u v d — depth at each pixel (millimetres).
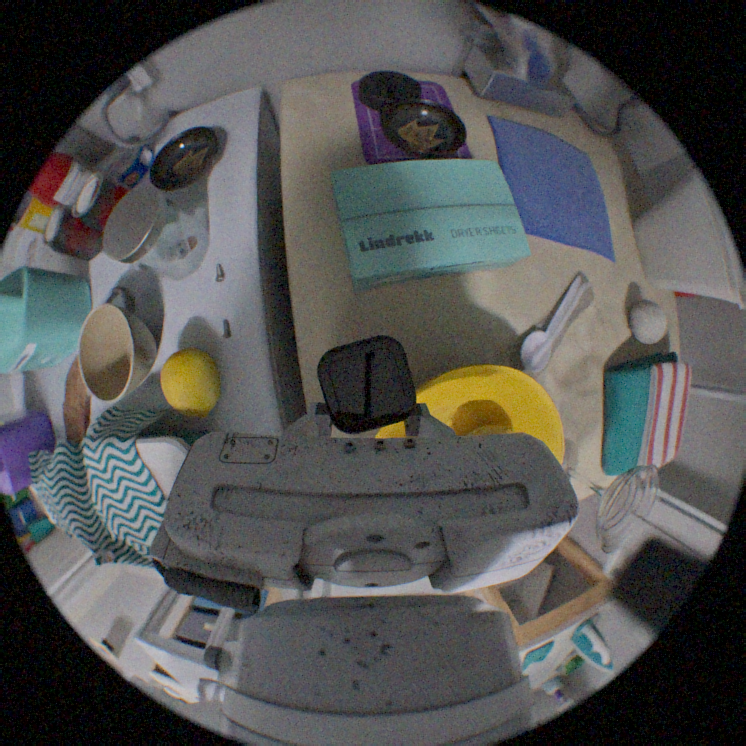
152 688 185
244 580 84
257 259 266
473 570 90
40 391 250
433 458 132
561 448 221
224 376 273
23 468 166
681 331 435
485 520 95
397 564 94
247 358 273
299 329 274
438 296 278
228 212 254
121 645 549
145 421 231
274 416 281
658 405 246
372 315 276
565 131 260
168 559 83
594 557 785
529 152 260
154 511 198
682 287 211
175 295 260
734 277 97
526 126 253
